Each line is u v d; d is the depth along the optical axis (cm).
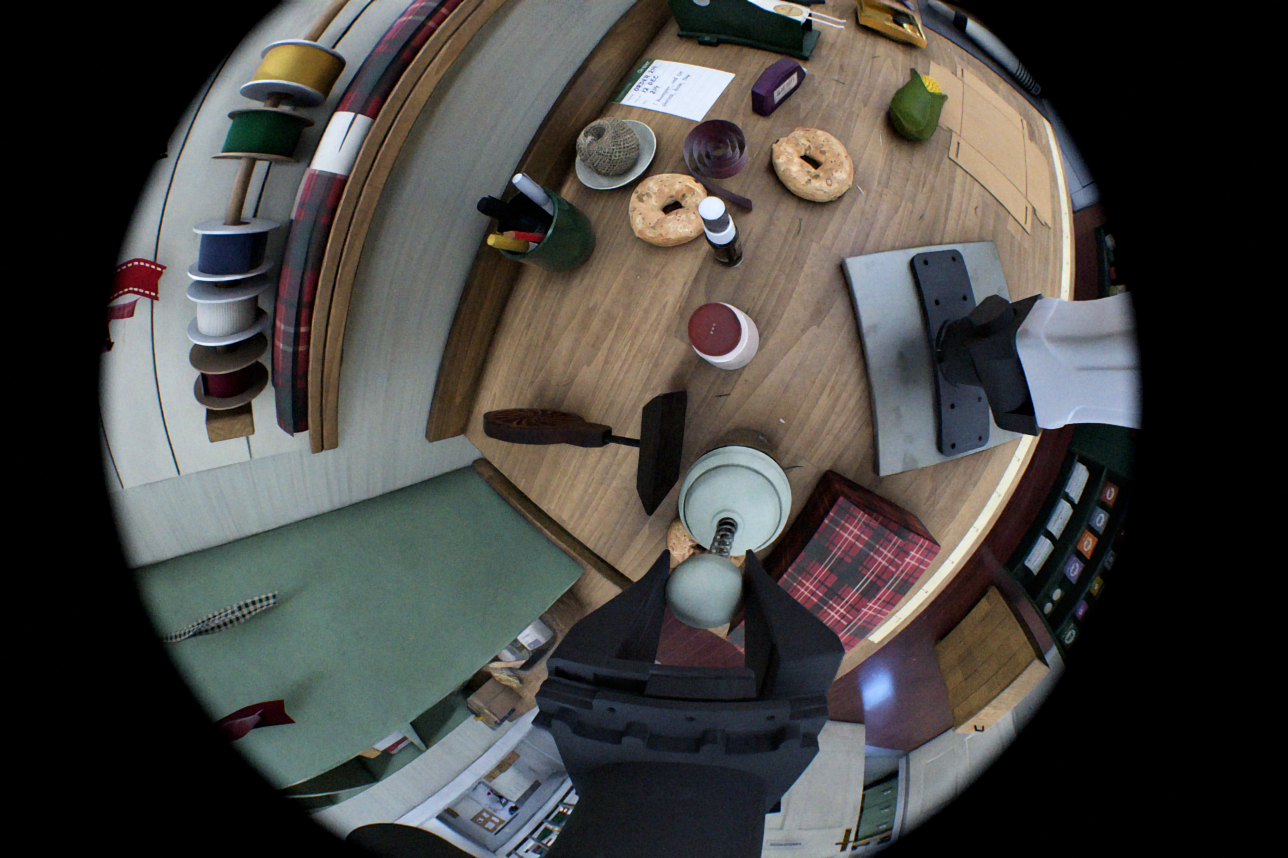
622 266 35.3
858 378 25.9
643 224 30.7
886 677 85.8
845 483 25.4
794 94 22.8
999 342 9.0
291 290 12.4
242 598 12.4
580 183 36.3
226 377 10.2
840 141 22.1
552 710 6.0
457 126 22.9
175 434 7.6
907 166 19.0
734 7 16.4
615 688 6.9
